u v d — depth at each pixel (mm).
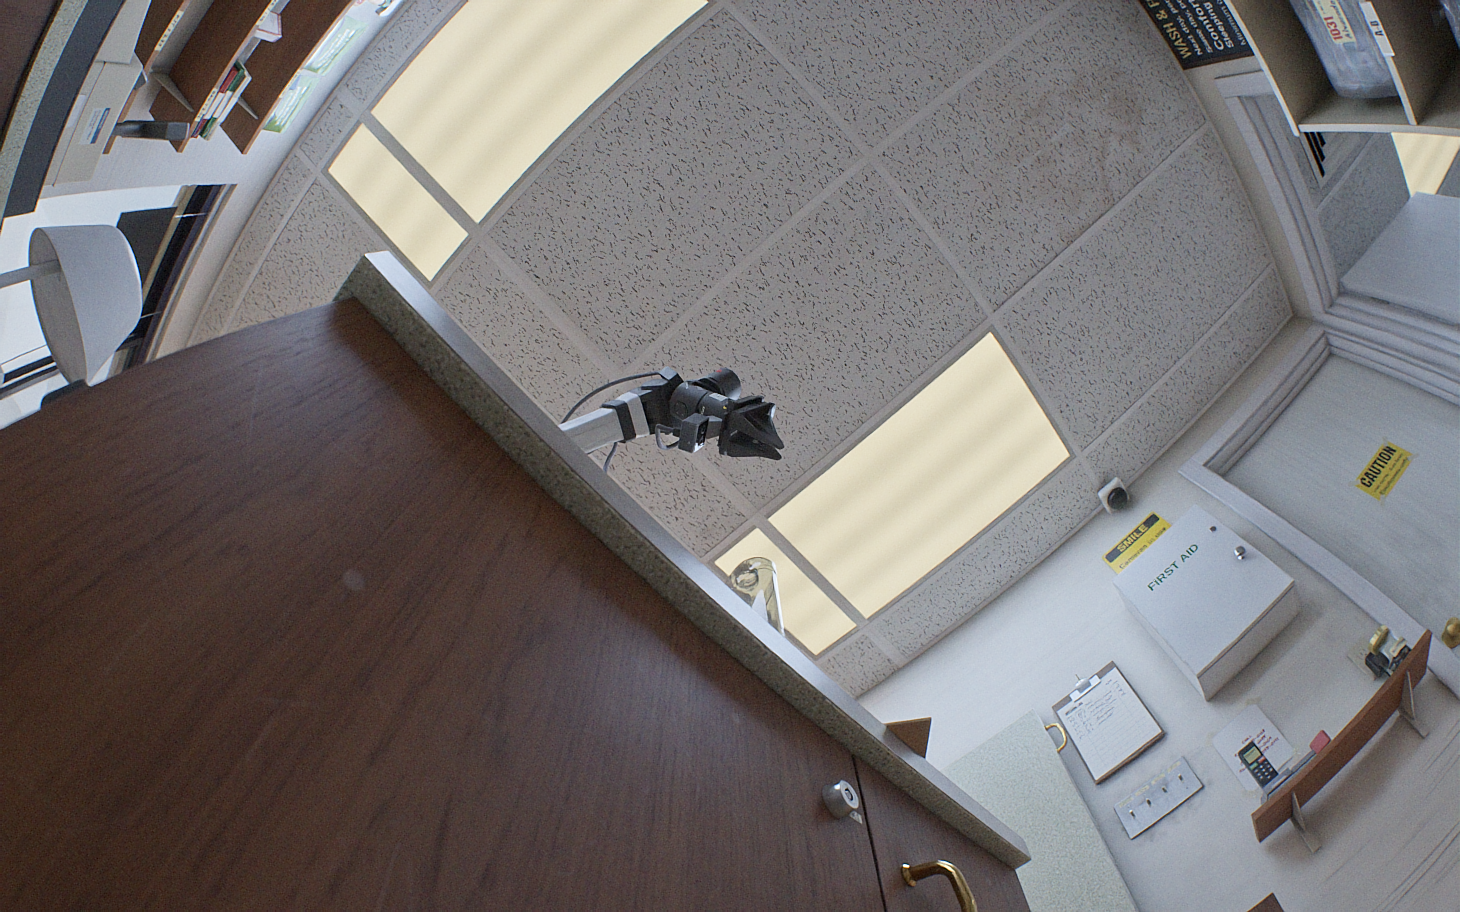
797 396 1823
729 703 387
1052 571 1974
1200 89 1393
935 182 1592
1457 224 981
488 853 177
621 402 919
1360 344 1338
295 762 142
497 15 1379
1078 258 1665
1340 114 674
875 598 2092
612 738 277
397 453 286
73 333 365
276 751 139
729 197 1607
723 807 302
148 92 748
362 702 180
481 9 1367
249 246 1577
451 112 1483
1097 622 1668
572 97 1490
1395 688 668
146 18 532
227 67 784
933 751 1790
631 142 1543
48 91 284
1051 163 1557
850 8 1402
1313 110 760
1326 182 1493
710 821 285
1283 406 1598
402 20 1354
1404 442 1084
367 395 292
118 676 104
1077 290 1701
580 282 1686
